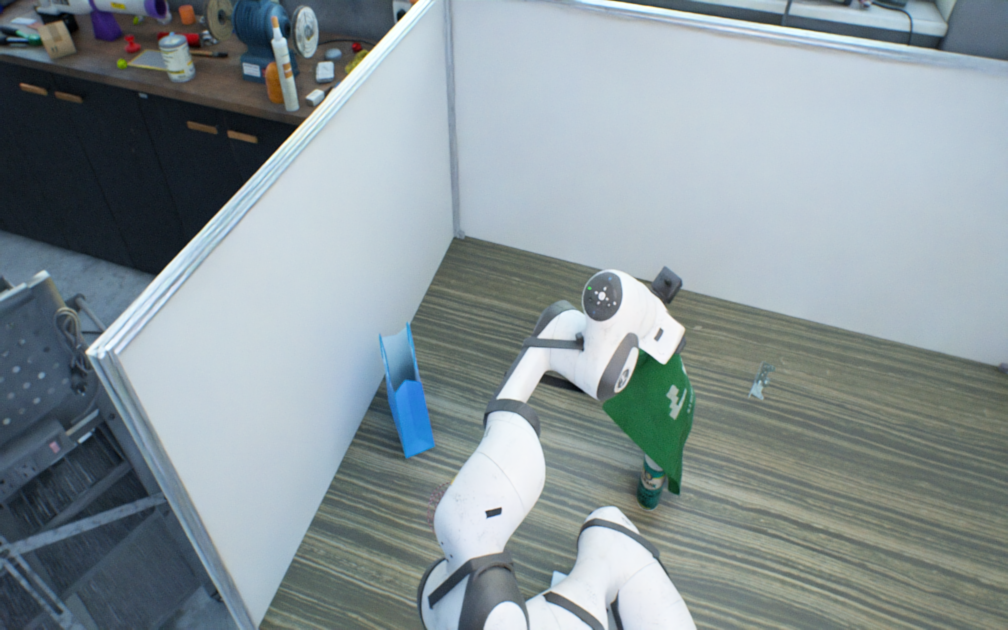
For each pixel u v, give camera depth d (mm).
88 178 2819
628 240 1987
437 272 2057
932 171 1581
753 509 1507
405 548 1422
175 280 869
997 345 1795
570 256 2096
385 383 1741
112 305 2957
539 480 867
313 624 1306
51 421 1312
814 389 1760
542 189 1980
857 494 1540
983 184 1561
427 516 1475
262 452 1201
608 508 1051
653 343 1028
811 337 1896
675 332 1015
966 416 1708
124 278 3084
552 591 903
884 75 1492
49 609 1495
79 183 2861
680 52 1609
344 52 2583
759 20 2171
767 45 1535
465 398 1712
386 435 1625
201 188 2623
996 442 1653
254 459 1178
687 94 1665
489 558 791
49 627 1852
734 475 1569
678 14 1552
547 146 1887
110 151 2668
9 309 1191
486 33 1745
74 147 2727
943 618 1343
